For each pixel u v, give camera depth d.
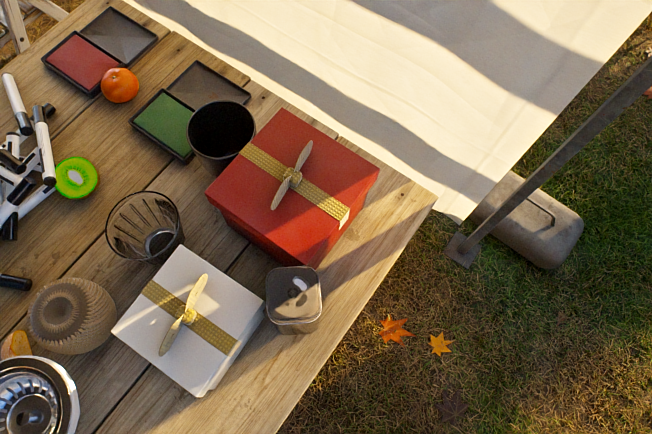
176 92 0.644
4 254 0.556
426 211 0.579
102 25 0.692
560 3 0.614
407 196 0.587
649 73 0.580
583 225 1.287
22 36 1.093
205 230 0.569
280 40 1.133
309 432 1.162
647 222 1.377
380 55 0.950
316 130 0.504
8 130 0.624
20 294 0.537
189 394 0.495
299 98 1.319
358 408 1.182
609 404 1.179
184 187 0.591
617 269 1.310
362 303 0.534
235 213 0.466
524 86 0.765
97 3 0.714
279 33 1.111
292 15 1.019
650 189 1.418
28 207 0.567
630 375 1.213
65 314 0.464
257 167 0.486
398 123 1.110
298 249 0.451
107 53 0.660
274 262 0.553
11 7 1.031
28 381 0.441
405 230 0.569
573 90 0.715
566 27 0.635
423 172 1.201
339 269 0.550
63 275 0.551
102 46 0.676
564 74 0.699
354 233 0.567
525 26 0.678
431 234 1.371
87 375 0.503
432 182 1.217
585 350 1.241
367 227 0.570
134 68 0.665
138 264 0.552
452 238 1.362
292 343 0.517
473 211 1.322
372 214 0.577
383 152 1.260
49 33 0.690
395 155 1.230
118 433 0.480
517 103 0.806
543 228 1.263
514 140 0.893
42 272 0.548
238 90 0.645
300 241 0.455
